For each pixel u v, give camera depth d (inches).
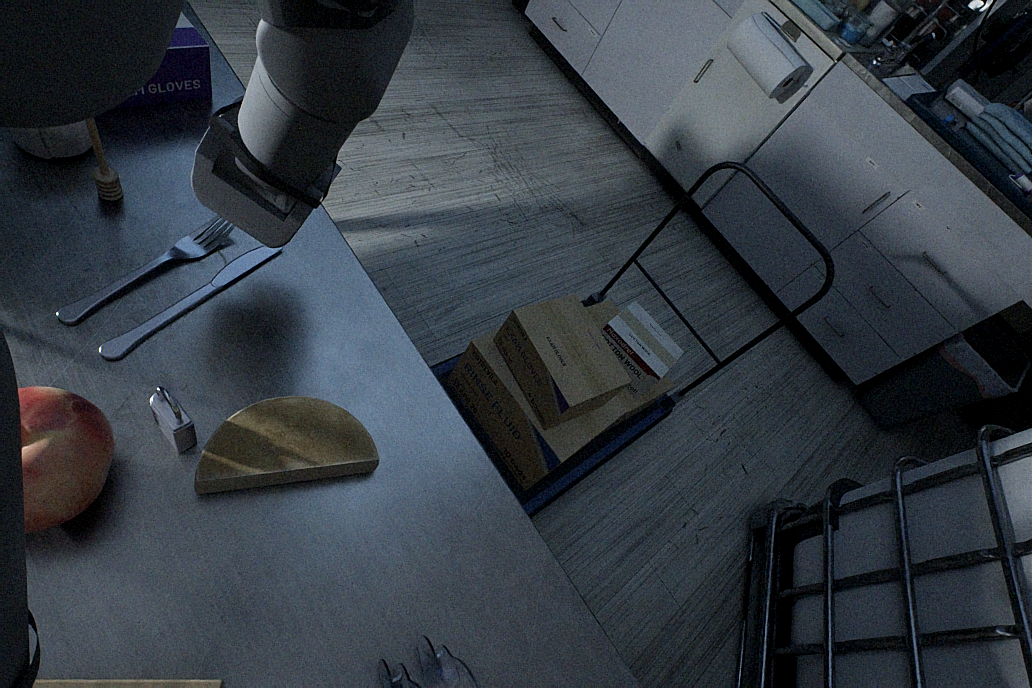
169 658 14.01
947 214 75.07
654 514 65.79
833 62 78.06
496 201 84.83
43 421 12.96
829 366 96.91
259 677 14.55
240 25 82.15
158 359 17.78
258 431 16.75
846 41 80.12
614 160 106.01
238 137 14.34
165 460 16.33
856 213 83.58
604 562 59.72
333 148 13.76
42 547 14.14
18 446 4.00
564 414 45.64
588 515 62.01
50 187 19.37
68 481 12.96
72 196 19.53
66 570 14.10
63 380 16.35
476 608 17.72
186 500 16.01
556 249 84.61
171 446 16.60
